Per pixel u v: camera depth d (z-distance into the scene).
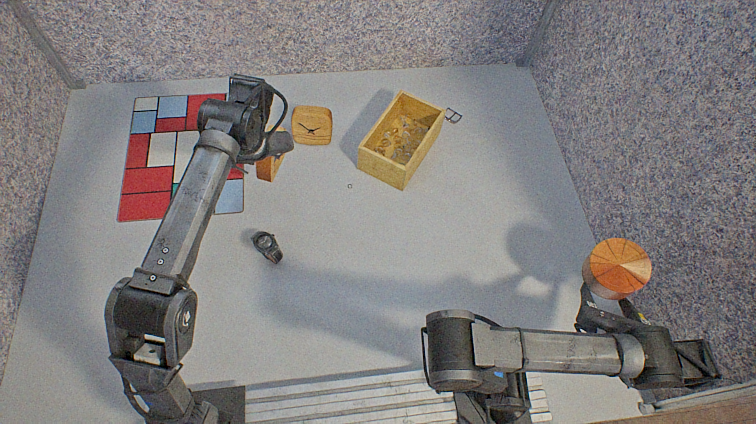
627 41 0.959
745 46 0.701
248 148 0.710
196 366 0.946
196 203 0.593
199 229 0.588
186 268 0.573
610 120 1.036
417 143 1.231
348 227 1.114
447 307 1.034
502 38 1.317
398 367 0.967
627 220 1.006
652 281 0.944
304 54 1.280
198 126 0.656
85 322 0.975
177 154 1.183
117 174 1.148
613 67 1.011
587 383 0.973
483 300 1.046
